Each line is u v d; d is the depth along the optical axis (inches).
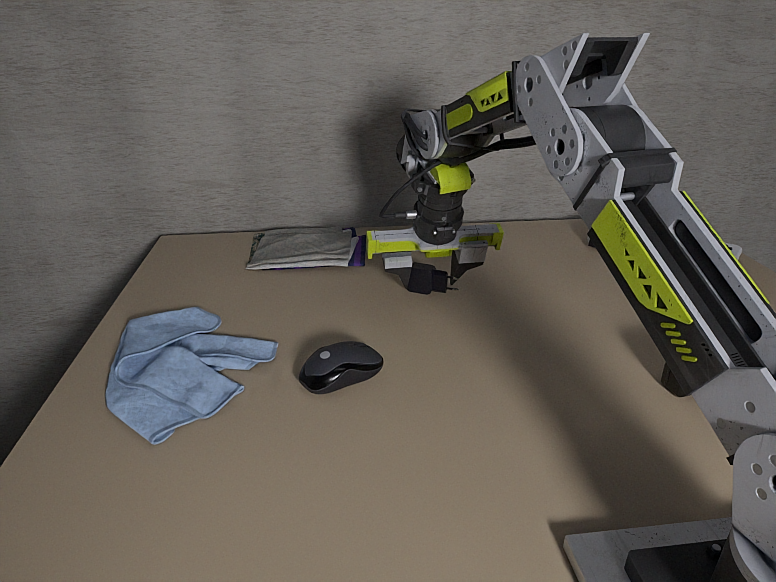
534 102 17.52
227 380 24.35
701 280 15.24
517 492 19.13
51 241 42.82
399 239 29.51
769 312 13.81
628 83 43.39
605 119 16.03
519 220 47.29
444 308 31.10
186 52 38.39
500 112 19.47
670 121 45.20
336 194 44.22
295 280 34.41
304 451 20.99
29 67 37.46
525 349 27.28
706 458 20.49
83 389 24.45
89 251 43.56
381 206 45.14
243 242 40.15
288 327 29.28
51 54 37.31
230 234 41.61
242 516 18.25
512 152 44.61
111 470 20.08
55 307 45.19
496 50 41.05
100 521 18.03
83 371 25.69
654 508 18.44
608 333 28.60
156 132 40.41
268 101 40.52
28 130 39.17
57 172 40.68
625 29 41.57
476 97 20.69
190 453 20.88
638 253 14.41
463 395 24.03
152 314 30.58
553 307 31.15
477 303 31.61
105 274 44.55
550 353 26.95
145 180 41.78
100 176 41.22
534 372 25.54
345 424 22.36
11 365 46.91
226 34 38.24
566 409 23.14
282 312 30.75
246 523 17.99
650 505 18.55
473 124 21.35
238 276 34.97
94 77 38.29
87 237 43.06
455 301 31.84
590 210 16.17
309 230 41.55
